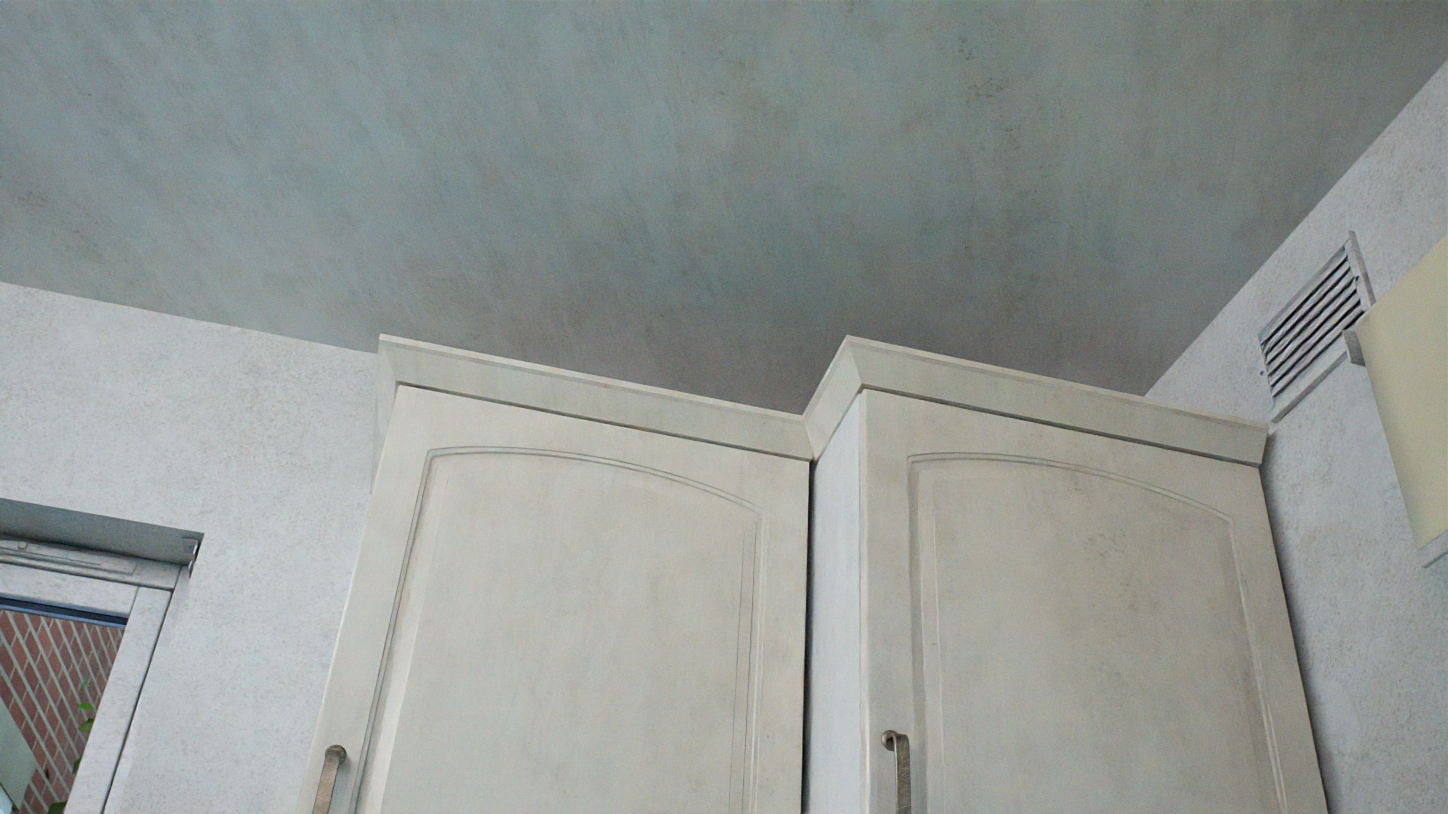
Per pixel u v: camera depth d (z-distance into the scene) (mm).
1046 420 1778
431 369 1797
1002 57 1671
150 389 2135
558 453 1797
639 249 2017
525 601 1661
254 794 1827
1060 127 1763
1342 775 1571
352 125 1835
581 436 1819
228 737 1861
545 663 1621
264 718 1889
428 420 1772
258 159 1901
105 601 2052
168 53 1743
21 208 2017
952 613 1574
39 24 1712
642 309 2138
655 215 1953
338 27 1692
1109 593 1649
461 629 1618
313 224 2012
